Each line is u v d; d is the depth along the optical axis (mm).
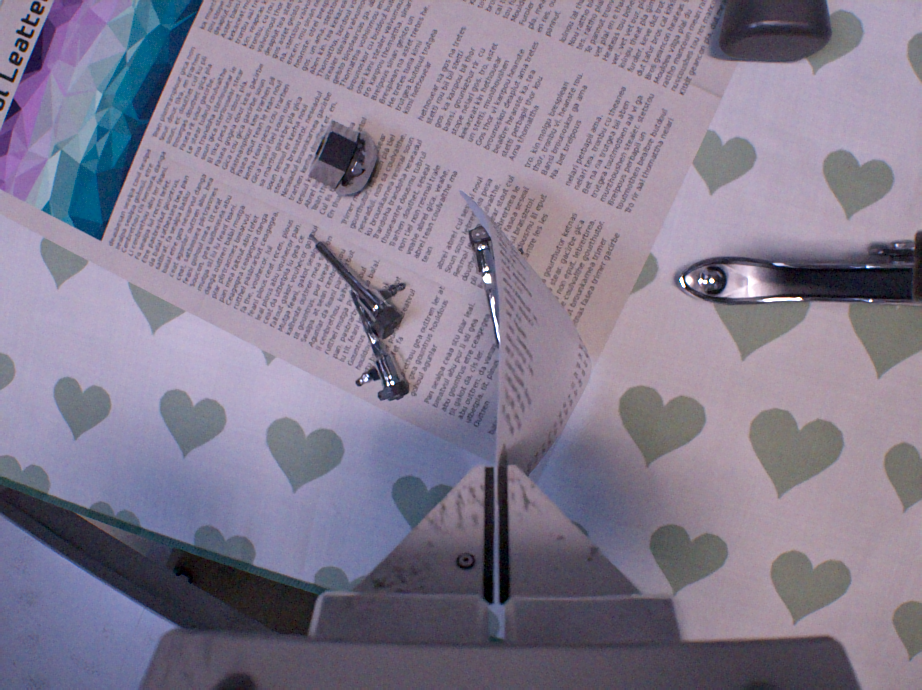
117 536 1022
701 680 72
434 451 232
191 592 451
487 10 221
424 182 227
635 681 73
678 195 218
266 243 234
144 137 236
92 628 414
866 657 220
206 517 242
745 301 213
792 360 218
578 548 112
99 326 243
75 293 243
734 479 222
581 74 219
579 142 221
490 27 221
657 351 222
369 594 102
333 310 232
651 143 218
